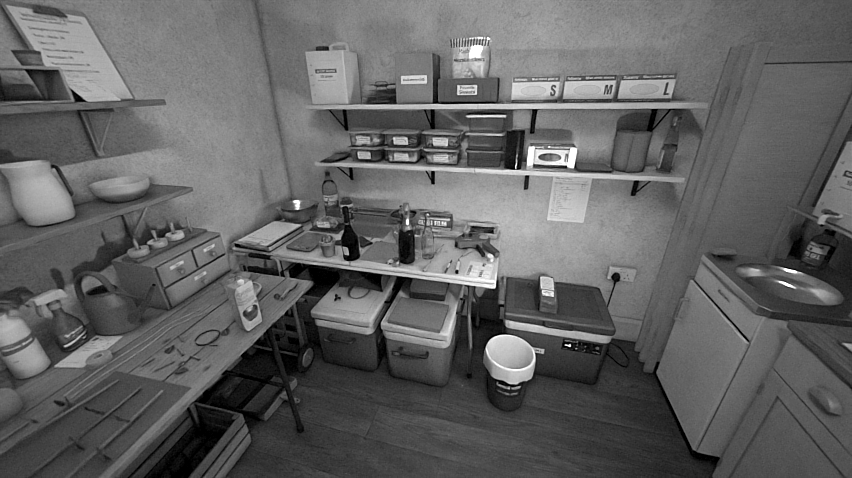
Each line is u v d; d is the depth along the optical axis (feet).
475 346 7.061
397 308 6.063
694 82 5.136
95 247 4.265
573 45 5.358
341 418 5.580
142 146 4.701
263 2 6.390
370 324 5.925
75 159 3.989
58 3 3.719
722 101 4.647
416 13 5.772
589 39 5.271
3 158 3.421
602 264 6.674
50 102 3.250
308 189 7.838
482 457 4.952
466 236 6.171
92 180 4.171
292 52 6.630
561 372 6.152
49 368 3.499
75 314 4.124
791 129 4.406
